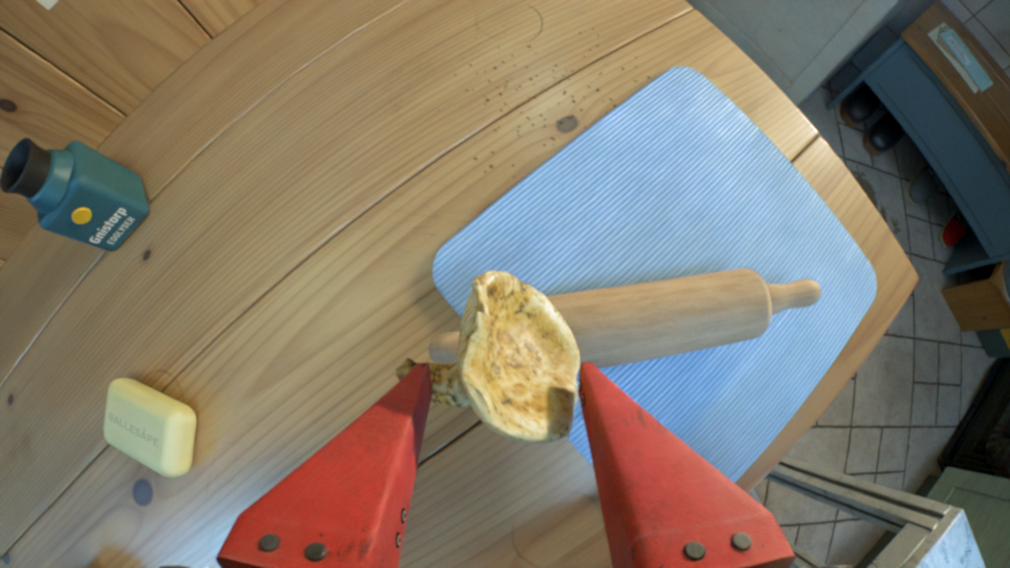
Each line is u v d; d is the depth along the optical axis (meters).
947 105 0.765
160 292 0.264
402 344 0.250
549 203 0.258
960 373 0.993
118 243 0.266
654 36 0.283
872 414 1.001
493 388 0.127
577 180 0.260
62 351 0.260
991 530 0.584
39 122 0.229
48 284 0.274
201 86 0.298
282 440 0.242
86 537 0.229
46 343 0.263
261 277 0.261
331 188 0.270
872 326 0.236
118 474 0.239
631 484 0.088
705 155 0.260
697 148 0.261
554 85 0.278
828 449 0.994
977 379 0.982
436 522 0.229
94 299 0.267
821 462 0.989
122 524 0.231
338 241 0.263
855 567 0.903
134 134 0.295
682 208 0.254
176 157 0.285
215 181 0.278
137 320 0.261
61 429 0.247
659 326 0.201
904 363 1.021
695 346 0.208
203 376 0.251
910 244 1.091
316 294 0.257
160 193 0.280
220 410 0.246
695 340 0.204
